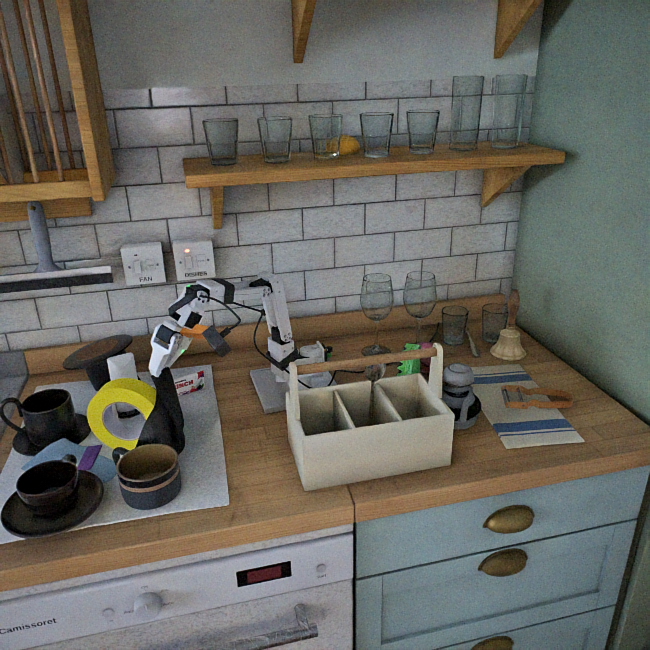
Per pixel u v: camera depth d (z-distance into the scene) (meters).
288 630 0.961
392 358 0.981
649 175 1.072
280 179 1.106
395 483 0.978
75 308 1.331
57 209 1.220
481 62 1.330
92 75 1.053
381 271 1.477
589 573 1.213
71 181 1.037
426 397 1.072
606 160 1.176
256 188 1.321
